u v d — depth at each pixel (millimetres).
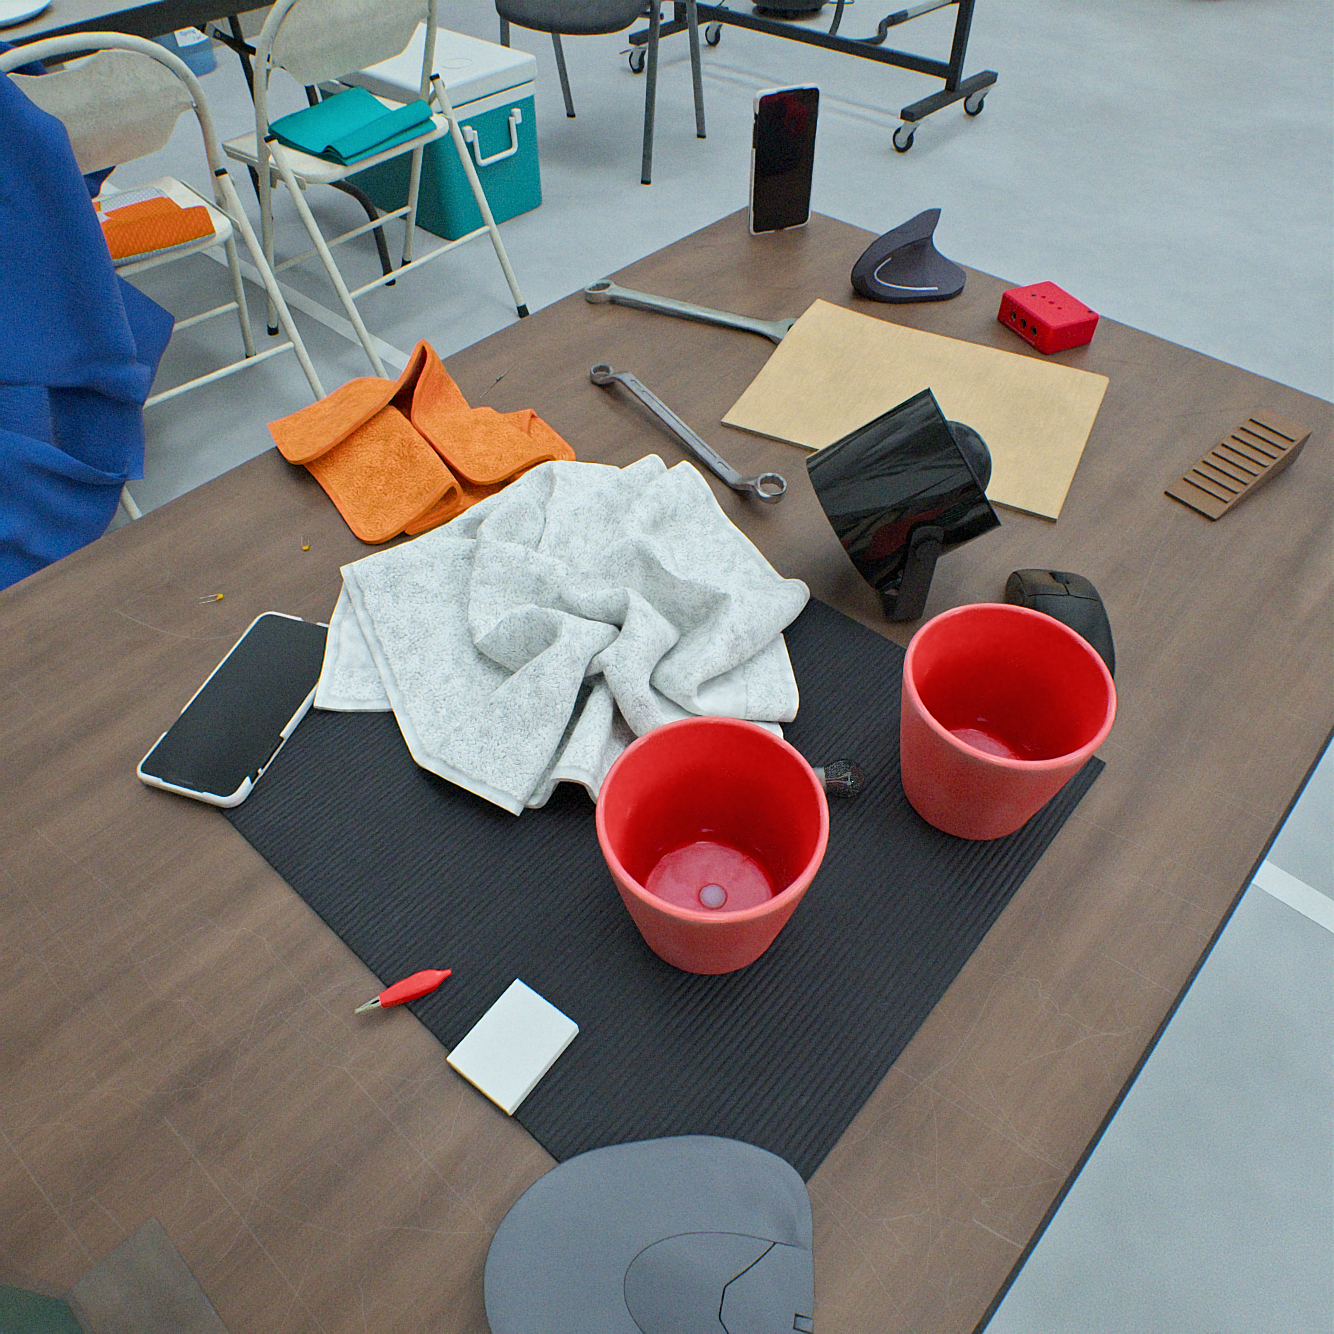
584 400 821
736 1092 441
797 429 782
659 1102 439
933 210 890
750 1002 469
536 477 707
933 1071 449
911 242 889
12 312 1513
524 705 531
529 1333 371
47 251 1502
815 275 963
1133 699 596
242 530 717
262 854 528
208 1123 438
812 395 814
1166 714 587
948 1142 428
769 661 600
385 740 579
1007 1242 401
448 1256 402
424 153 2495
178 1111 442
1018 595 624
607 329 899
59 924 506
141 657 633
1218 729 579
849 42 3156
